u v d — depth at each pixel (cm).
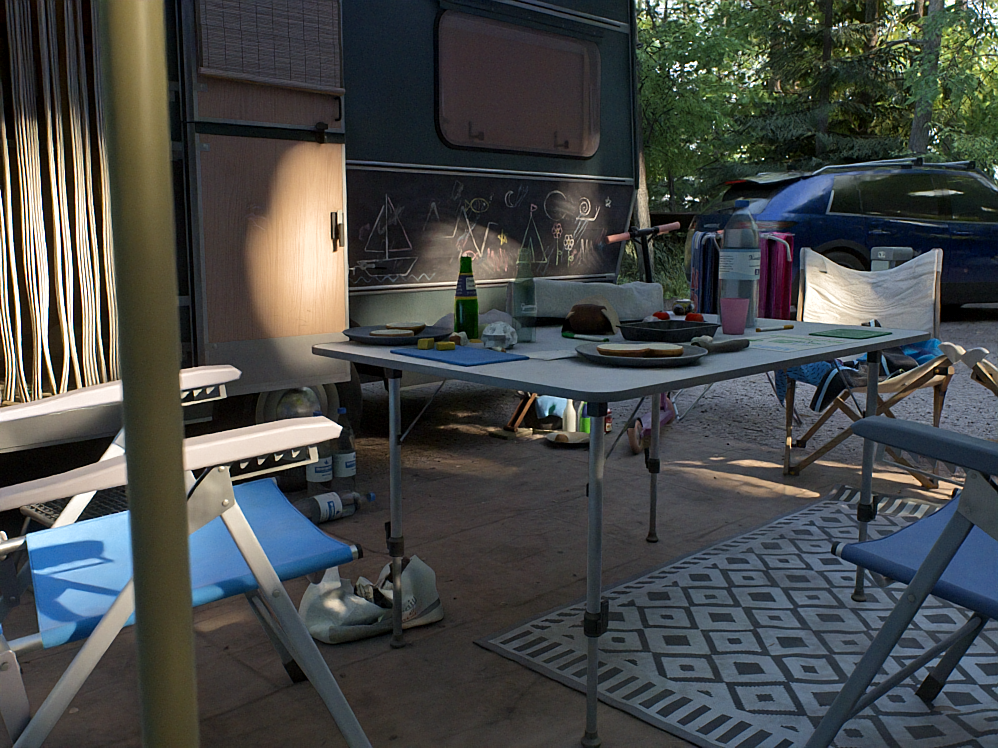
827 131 1683.0
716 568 259.8
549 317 243.7
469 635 218.2
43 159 398.2
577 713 183.1
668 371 165.9
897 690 191.0
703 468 370.4
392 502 206.4
